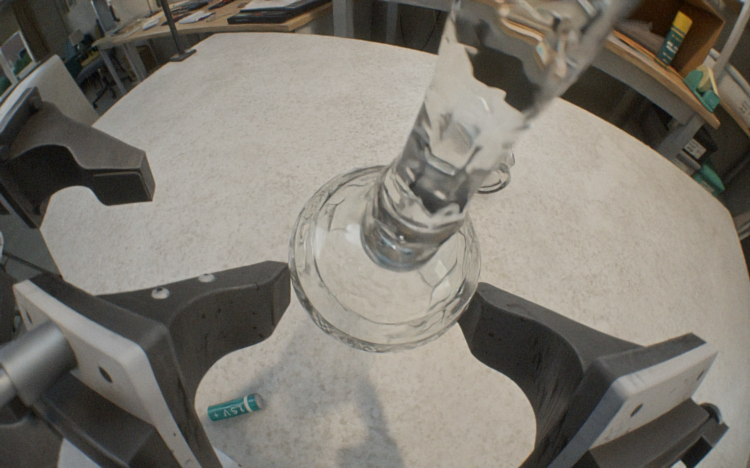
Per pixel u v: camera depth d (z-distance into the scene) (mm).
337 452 164
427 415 182
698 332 188
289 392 189
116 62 2348
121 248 249
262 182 305
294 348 210
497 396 188
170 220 273
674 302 219
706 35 277
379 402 188
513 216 288
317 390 192
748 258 432
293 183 305
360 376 200
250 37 583
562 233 277
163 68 524
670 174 365
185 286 62
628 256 260
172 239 260
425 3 586
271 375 196
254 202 289
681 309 212
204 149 338
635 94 822
